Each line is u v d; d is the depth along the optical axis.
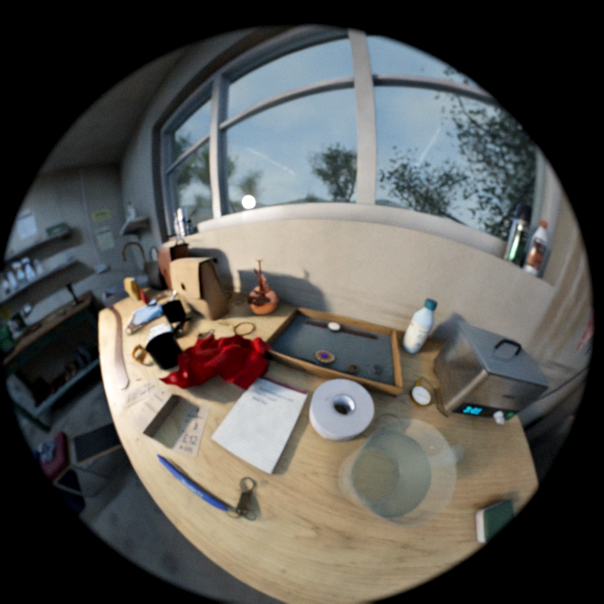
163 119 0.287
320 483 0.129
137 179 0.607
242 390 0.257
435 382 0.241
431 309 0.263
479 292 0.243
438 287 0.306
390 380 0.257
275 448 0.167
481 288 0.236
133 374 0.247
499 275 0.191
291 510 0.099
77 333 0.787
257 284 0.591
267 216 0.488
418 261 0.305
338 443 0.176
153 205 0.660
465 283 0.259
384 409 0.215
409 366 0.290
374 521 0.074
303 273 0.479
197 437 0.170
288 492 0.120
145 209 0.732
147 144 0.389
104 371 0.228
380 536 0.055
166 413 0.187
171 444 0.150
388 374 0.270
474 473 0.073
